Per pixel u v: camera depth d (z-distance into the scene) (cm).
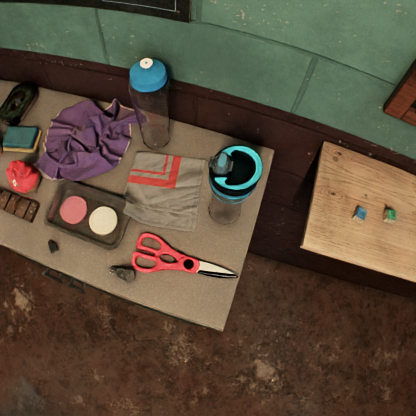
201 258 72.7
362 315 156.3
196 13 53.1
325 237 65.1
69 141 76.5
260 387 142.6
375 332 153.1
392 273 63.8
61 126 82.7
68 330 147.3
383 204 68.4
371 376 144.7
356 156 72.2
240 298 157.7
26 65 79.5
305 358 148.1
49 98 86.1
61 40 67.6
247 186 56.3
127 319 151.4
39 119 83.5
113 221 73.7
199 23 55.0
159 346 147.7
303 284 161.3
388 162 71.9
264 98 68.0
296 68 57.8
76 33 64.6
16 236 71.9
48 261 70.5
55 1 55.7
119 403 136.4
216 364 146.0
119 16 57.8
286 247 144.0
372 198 68.7
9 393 132.2
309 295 159.4
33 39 69.1
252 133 80.2
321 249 64.3
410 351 149.2
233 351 148.5
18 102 80.9
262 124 75.9
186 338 149.8
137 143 81.9
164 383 141.5
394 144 65.8
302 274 163.0
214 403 139.1
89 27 62.1
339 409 138.5
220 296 70.0
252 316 154.8
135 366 143.6
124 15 57.3
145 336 149.1
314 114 67.2
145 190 77.2
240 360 147.1
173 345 148.3
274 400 140.3
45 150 77.9
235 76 64.8
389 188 69.9
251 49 57.2
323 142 73.1
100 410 134.3
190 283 70.7
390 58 47.7
